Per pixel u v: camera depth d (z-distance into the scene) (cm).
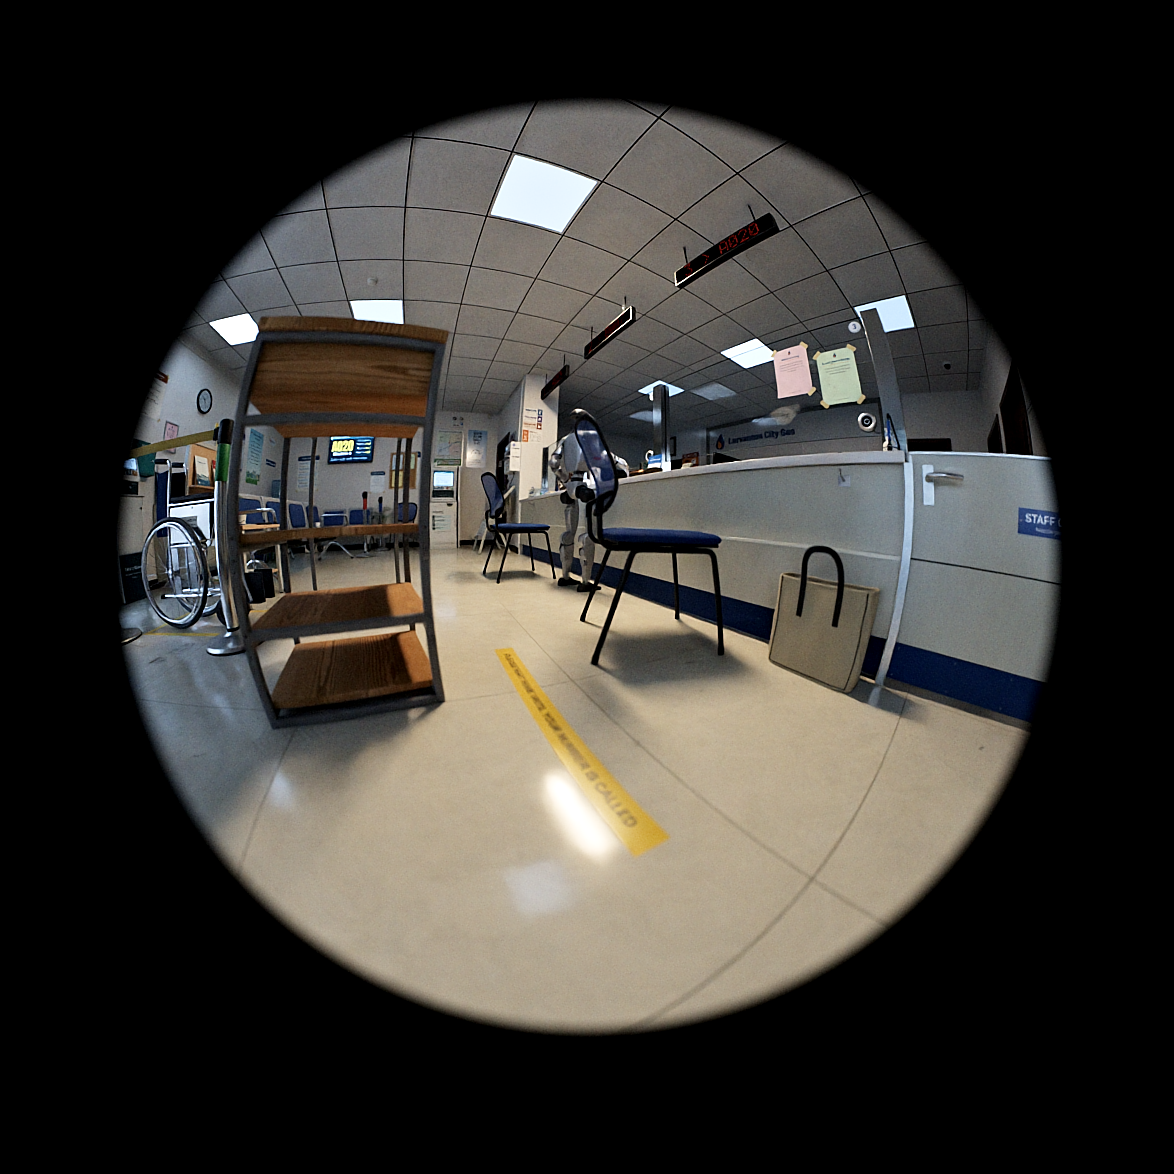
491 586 220.9
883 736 46.3
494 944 16.5
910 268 71.3
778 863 25.9
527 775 50.2
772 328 229.0
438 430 531.7
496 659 102.5
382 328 47.4
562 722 69.0
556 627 139.3
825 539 92.5
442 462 547.5
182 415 109.2
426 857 27.8
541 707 75.1
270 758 33.7
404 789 40.5
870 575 76.1
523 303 232.2
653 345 313.0
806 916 15.5
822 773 42.3
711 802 41.9
